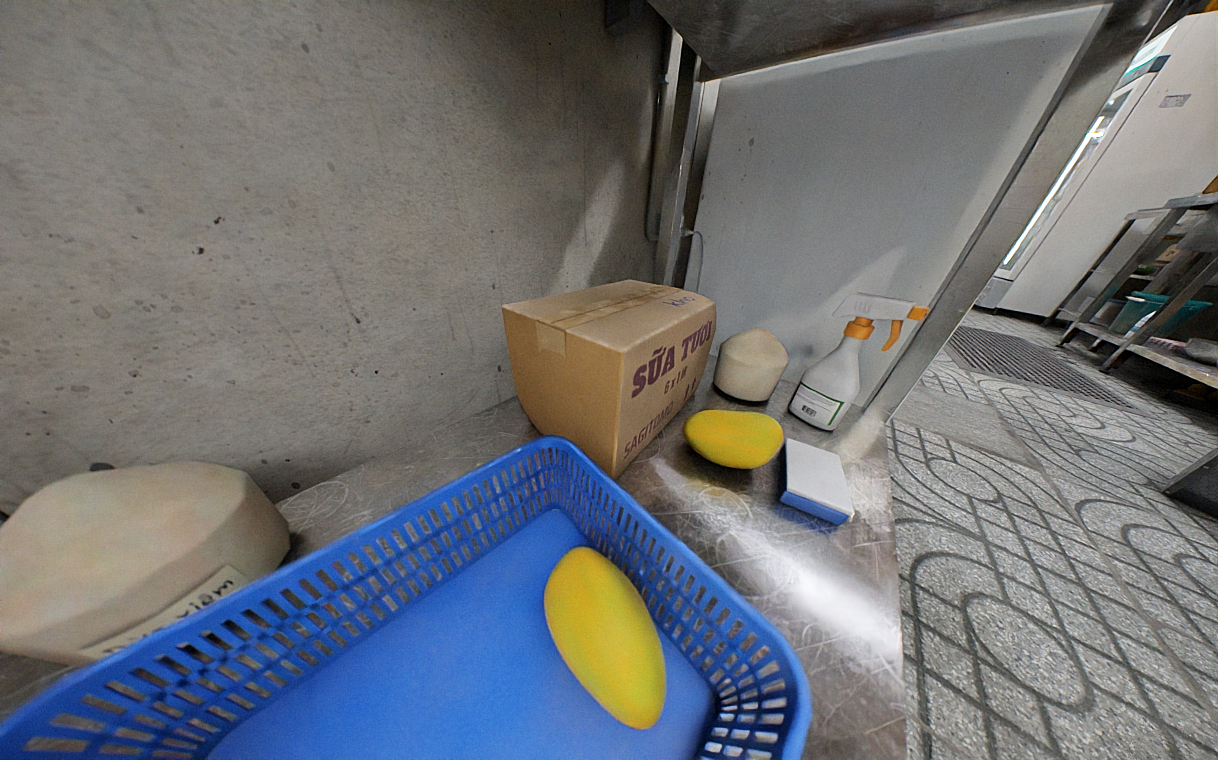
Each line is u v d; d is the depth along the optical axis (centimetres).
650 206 63.7
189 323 22.6
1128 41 22.2
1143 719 27.0
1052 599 38.5
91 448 20.5
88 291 18.2
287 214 24.8
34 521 13.0
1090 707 28.2
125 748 13.5
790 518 30.4
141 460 22.9
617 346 24.2
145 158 18.2
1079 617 36.3
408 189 31.1
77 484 14.5
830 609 22.8
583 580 18.6
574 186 47.8
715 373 54.9
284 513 27.2
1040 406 91.3
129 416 21.6
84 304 18.3
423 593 21.6
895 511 52.3
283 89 21.8
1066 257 188.8
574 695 17.6
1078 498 55.9
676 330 32.1
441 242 35.8
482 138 34.7
